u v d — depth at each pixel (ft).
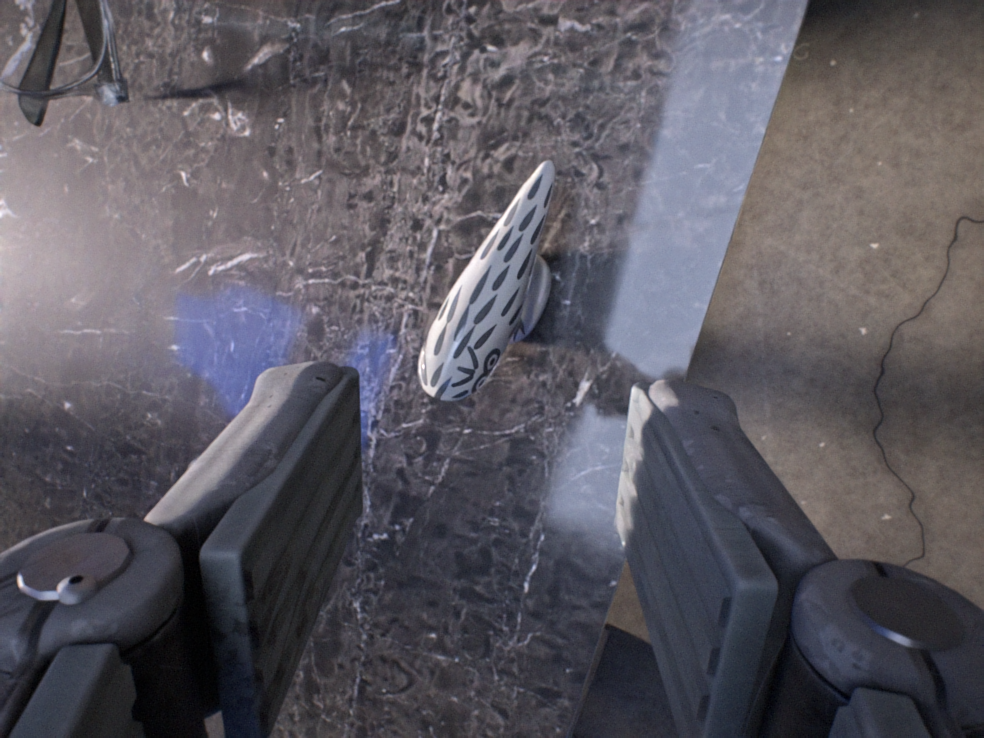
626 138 0.585
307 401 0.278
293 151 0.694
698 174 0.568
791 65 2.648
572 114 0.599
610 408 0.608
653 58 0.573
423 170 0.649
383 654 0.705
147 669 0.175
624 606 3.033
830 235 2.650
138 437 0.792
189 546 0.206
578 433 0.619
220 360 0.745
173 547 0.187
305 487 0.241
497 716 0.668
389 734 0.710
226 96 0.716
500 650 0.661
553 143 0.606
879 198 2.585
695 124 0.566
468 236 0.639
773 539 0.207
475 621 0.668
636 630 3.024
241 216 0.721
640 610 3.011
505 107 0.618
